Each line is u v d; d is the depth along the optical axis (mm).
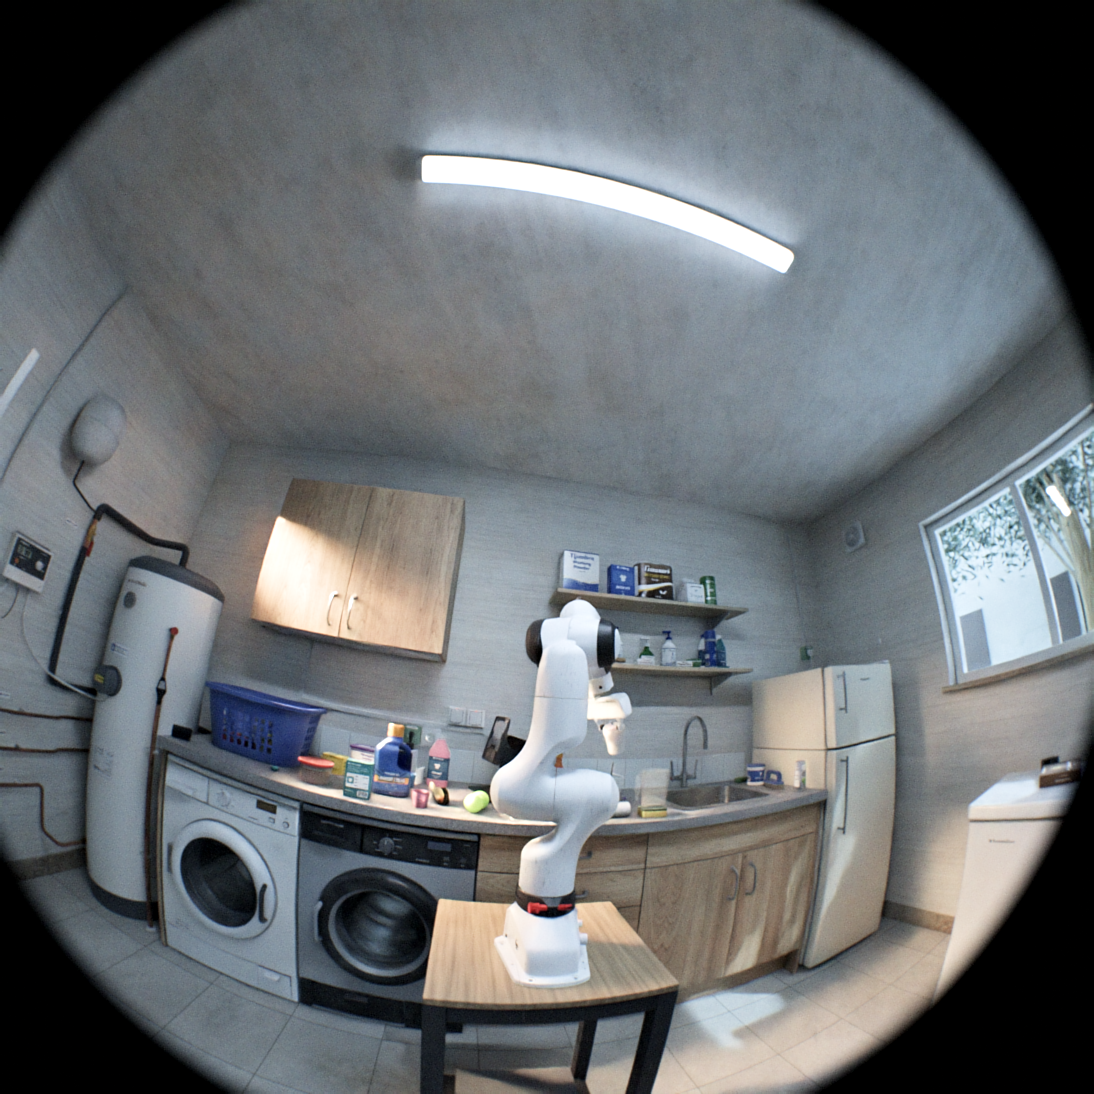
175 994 419
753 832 1103
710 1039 603
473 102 624
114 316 928
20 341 500
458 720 1664
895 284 799
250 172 709
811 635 2108
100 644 1118
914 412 1264
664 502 2313
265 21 287
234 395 1692
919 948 570
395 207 914
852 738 1224
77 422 836
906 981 442
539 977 425
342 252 1047
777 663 2006
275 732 1159
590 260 1067
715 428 1718
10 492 602
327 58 448
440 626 1544
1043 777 356
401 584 1587
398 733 1237
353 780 1046
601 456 2044
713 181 744
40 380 648
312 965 746
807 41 279
